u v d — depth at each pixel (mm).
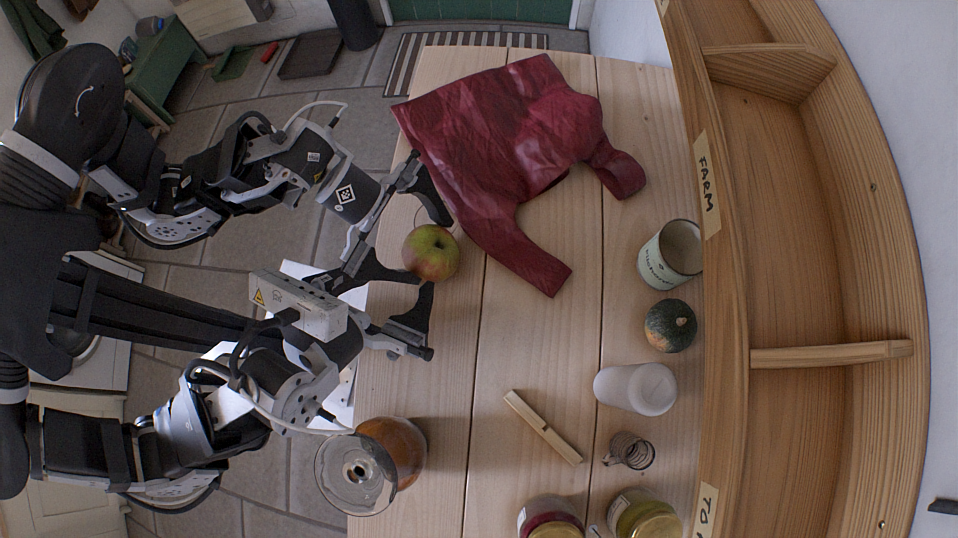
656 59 742
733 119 279
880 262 193
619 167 518
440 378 477
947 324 128
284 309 242
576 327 493
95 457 176
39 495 458
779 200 259
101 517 780
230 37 1581
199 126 1543
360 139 1472
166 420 244
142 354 1229
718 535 170
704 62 270
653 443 451
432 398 470
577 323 495
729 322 211
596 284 508
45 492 502
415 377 477
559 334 491
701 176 258
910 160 161
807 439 209
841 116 226
